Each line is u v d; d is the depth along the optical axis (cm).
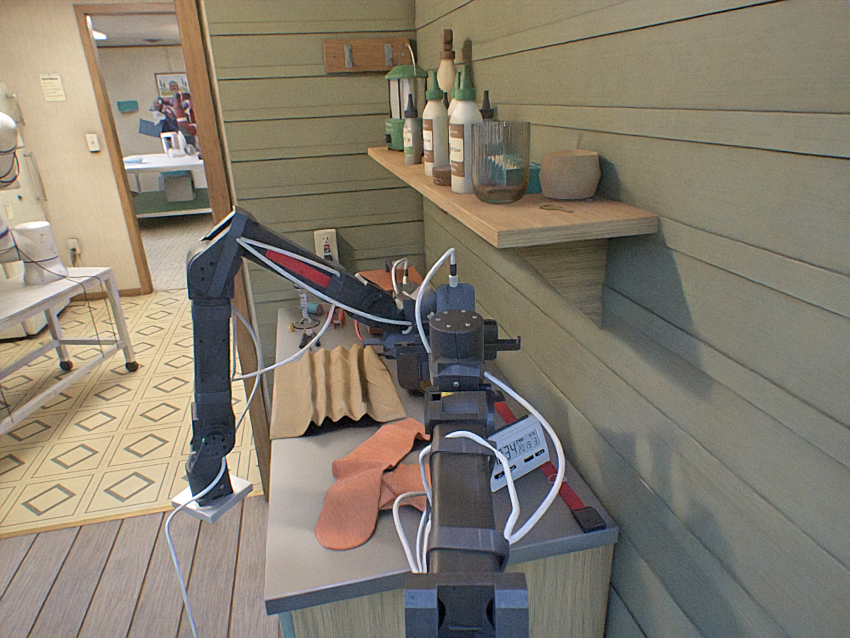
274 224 181.5
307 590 73.2
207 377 81.0
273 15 160.8
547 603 85.2
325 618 76.8
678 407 65.5
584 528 80.2
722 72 52.8
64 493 228.0
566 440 97.8
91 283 292.5
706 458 61.1
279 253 79.3
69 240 432.1
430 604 38.6
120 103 884.4
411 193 187.7
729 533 59.5
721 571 60.9
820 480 47.5
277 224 181.7
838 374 44.7
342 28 165.4
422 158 129.9
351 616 77.6
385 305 87.1
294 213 181.9
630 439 76.9
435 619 38.6
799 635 51.8
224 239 74.1
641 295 70.2
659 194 64.2
